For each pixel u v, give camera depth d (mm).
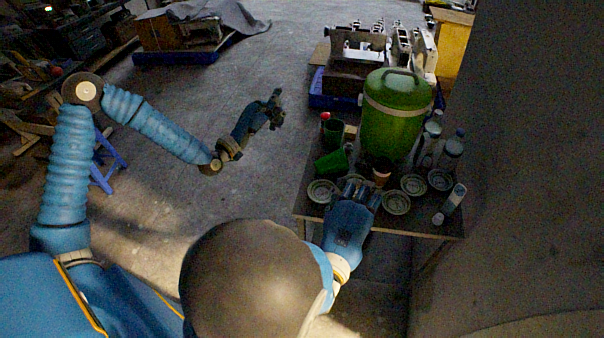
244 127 871
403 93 772
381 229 832
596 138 391
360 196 691
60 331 257
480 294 675
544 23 538
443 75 2506
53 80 1649
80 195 557
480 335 609
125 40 3477
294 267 171
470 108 987
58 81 1655
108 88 589
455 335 751
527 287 491
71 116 525
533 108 562
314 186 923
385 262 1327
